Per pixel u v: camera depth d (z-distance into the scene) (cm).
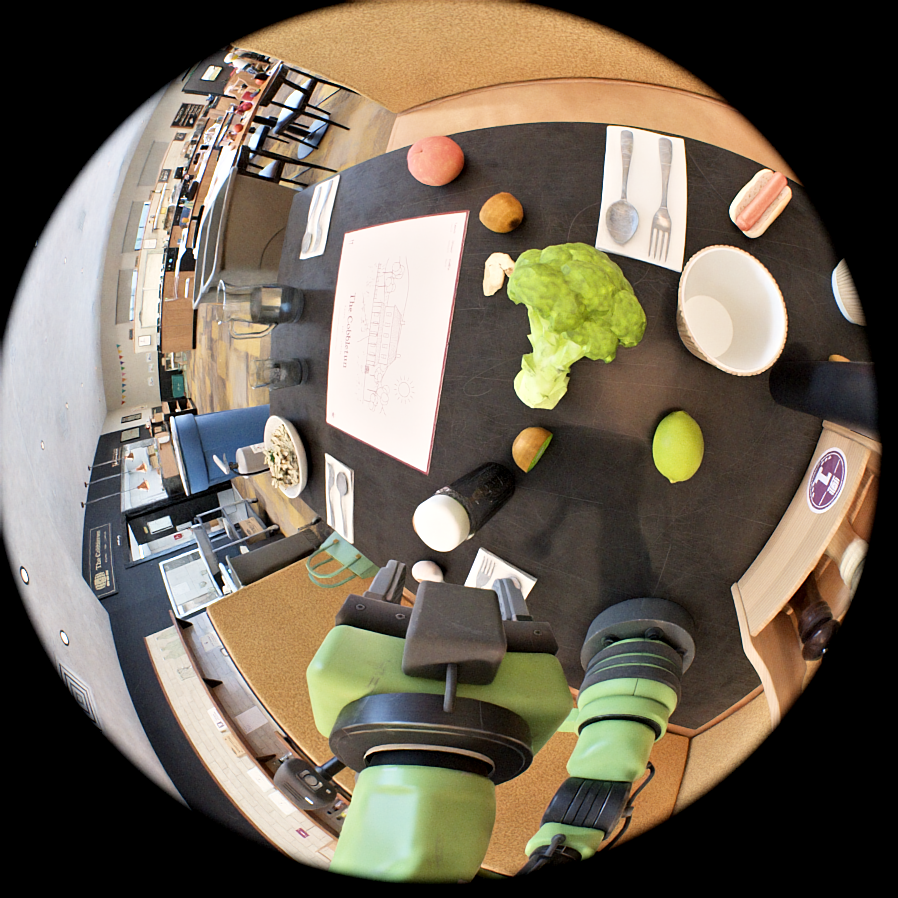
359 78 39.9
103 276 361.8
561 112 38.3
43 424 124.3
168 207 306.3
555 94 35.9
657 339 25.0
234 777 75.6
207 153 184.0
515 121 45.8
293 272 62.7
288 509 275.9
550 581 38.9
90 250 211.8
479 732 5.2
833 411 6.8
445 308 40.0
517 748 5.2
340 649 8.3
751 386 18.9
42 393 121.4
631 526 30.6
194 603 537.2
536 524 38.7
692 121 19.4
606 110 31.5
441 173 30.0
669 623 24.2
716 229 16.4
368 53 28.3
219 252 70.7
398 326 45.8
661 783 25.8
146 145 225.2
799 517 13.7
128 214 331.5
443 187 34.9
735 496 21.7
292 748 114.0
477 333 38.2
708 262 14.0
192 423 160.8
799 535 12.7
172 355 558.1
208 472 169.9
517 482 39.3
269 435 78.6
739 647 19.6
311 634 83.2
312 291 58.7
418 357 44.7
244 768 88.2
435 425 45.6
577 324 19.4
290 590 98.3
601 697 21.2
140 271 343.0
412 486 51.5
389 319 46.6
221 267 75.1
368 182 42.9
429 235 38.5
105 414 492.8
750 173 9.3
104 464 337.2
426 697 6.3
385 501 56.9
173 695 114.9
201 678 133.8
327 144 144.7
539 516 38.2
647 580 29.8
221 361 351.5
